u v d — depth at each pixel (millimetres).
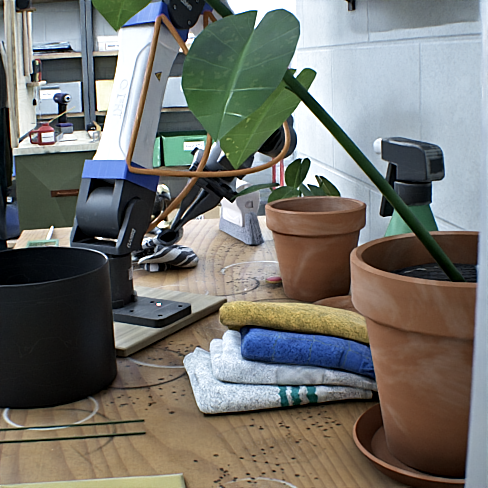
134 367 819
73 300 718
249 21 493
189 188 967
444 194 898
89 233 970
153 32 937
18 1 3207
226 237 1421
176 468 607
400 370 556
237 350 750
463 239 655
